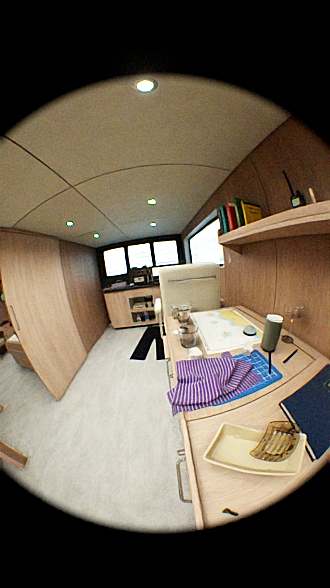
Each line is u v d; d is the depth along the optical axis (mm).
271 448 80
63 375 1148
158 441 625
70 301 1661
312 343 288
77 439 538
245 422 177
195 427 205
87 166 384
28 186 273
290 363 283
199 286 940
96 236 1804
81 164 348
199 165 516
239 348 458
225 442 146
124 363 1658
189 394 304
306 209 141
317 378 151
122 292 2469
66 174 373
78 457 366
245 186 493
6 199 219
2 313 1743
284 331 465
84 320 1993
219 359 399
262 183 358
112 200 890
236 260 890
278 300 523
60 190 490
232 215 580
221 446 139
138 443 606
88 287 2258
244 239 583
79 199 703
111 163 427
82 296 2019
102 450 498
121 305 2540
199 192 899
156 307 1077
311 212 129
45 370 896
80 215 980
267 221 325
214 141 271
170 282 884
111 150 319
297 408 123
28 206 441
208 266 897
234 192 623
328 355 187
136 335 2431
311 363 226
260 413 182
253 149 239
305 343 326
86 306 2121
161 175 638
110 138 231
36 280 974
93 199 780
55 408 798
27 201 387
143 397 1096
